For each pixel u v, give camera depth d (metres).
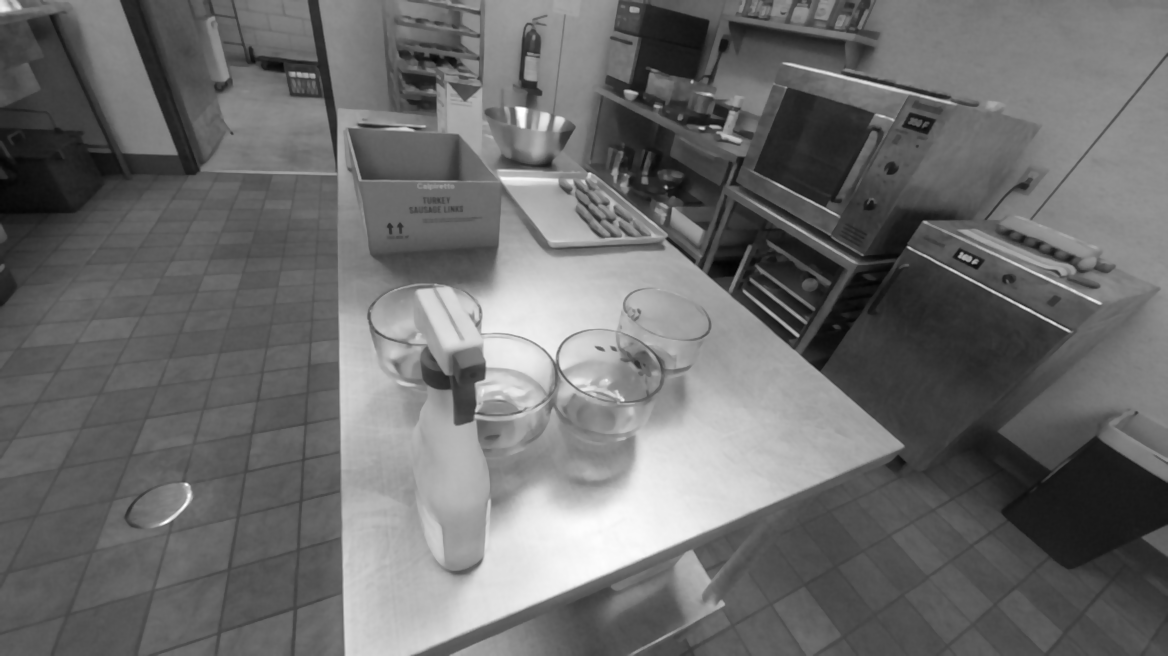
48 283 1.807
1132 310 1.468
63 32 2.170
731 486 0.521
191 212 2.468
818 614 1.294
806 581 1.372
